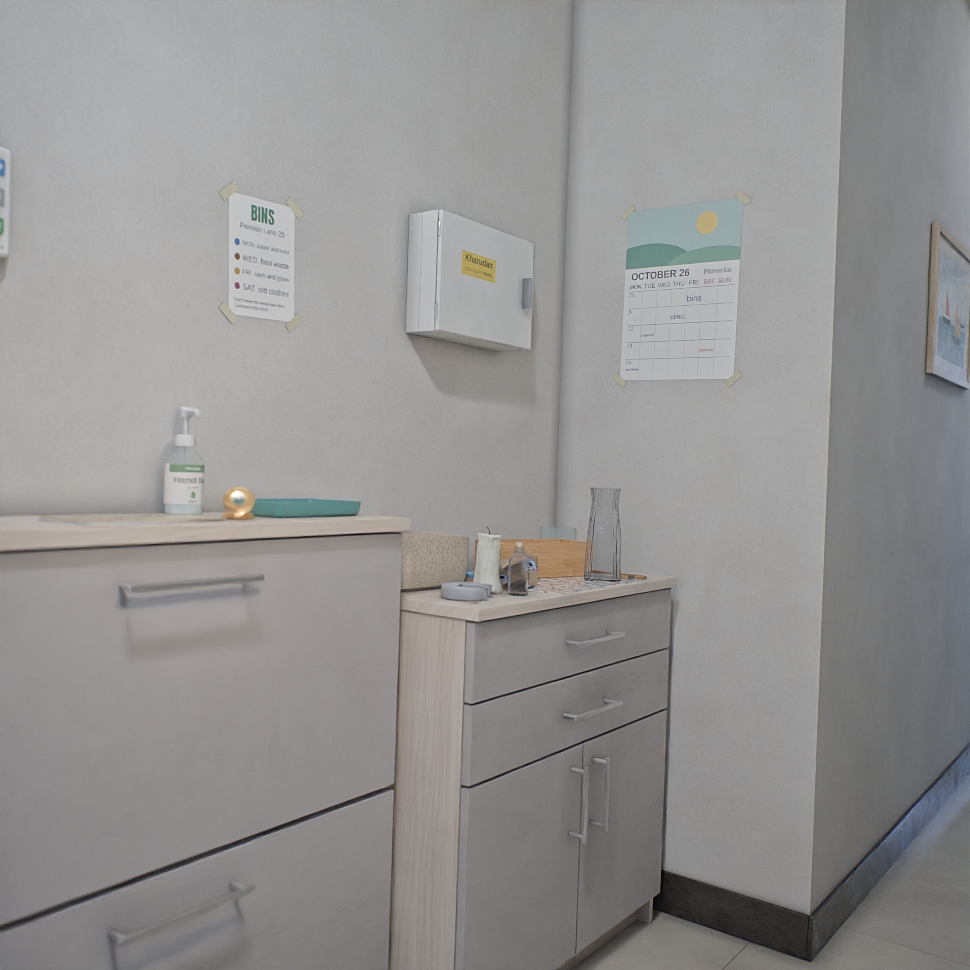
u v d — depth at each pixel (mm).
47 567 1138
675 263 2312
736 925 2194
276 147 1723
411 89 2005
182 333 1579
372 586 1587
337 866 1545
